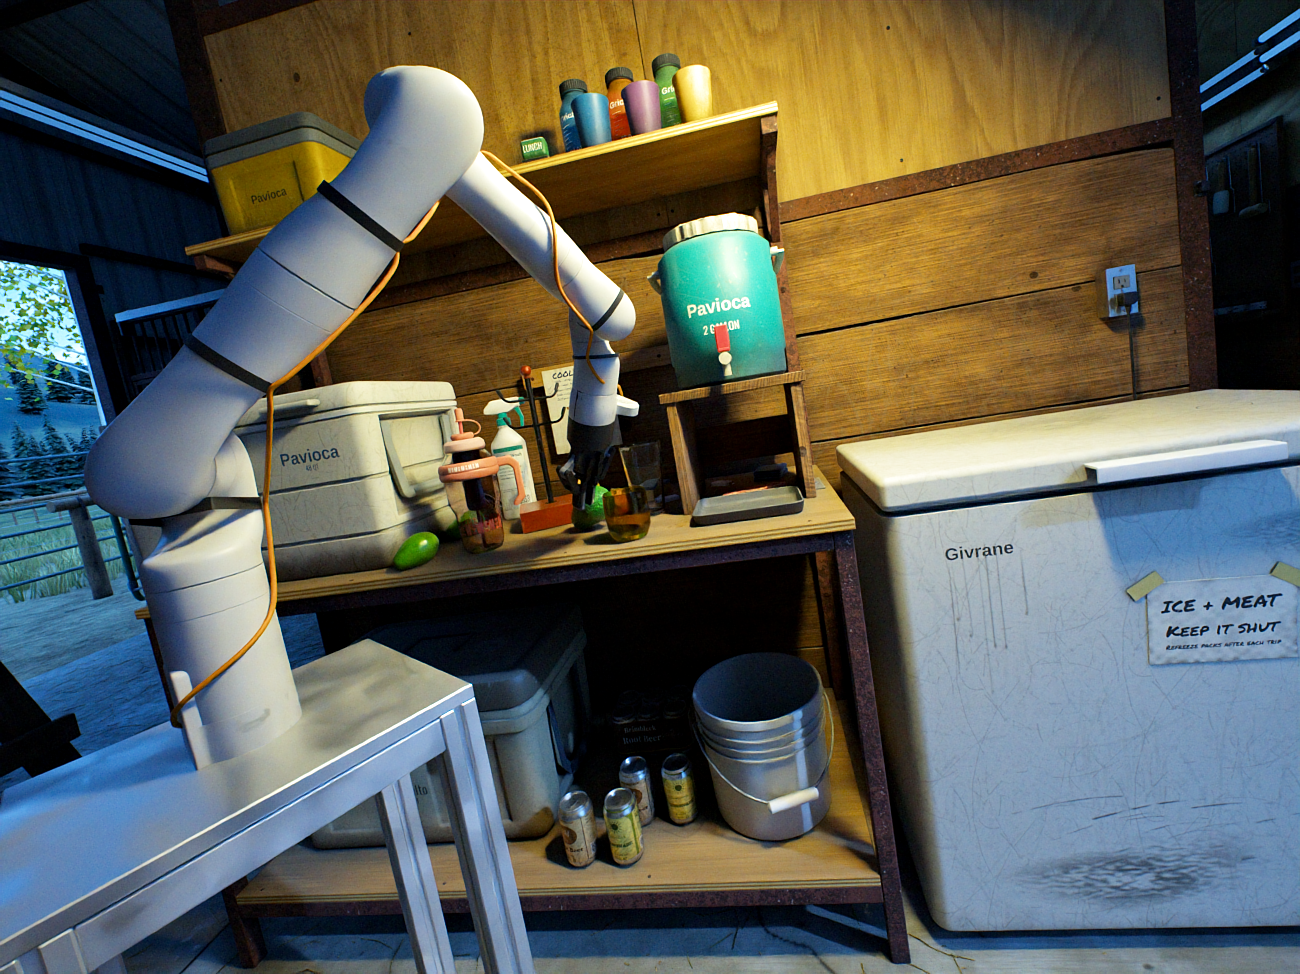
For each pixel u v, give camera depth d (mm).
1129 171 1265
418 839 790
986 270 1331
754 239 1019
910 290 1359
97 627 4331
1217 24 2489
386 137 491
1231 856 862
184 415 483
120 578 6578
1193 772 853
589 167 1156
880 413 1407
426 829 1160
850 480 1205
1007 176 1299
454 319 1528
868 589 1129
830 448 1435
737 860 1006
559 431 1494
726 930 1054
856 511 1132
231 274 1329
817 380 1417
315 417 1005
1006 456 867
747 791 1027
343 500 1027
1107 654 847
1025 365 1347
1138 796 869
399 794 781
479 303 1513
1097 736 865
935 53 1286
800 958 980
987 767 895
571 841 1036
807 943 1004
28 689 3134
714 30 1343
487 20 1412
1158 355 1304
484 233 1440
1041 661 862
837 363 1405
